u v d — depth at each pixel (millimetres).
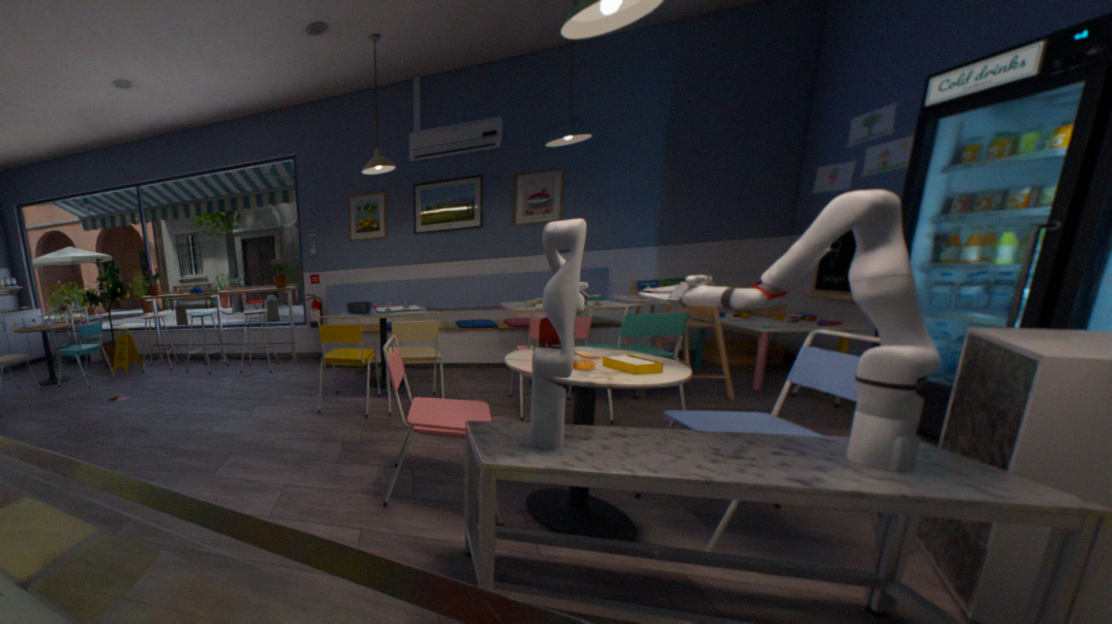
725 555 1341
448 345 4212
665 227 3838
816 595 1316
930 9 2605
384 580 97
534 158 4061
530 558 1571
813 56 3312
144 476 2476
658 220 3844
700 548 1551
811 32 3289
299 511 1994
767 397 2879
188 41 3241
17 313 6120
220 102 4453
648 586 1402
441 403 2064
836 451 1122
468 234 4389
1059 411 1032
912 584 1327
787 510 1719
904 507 930
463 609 88
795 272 1153
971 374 1297
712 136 3605
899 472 1007
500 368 4113
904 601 1154
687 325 2952
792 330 2852
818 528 1604
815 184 3348
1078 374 1006
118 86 3888
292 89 4276
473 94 4118
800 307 3491
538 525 1753
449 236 4453
